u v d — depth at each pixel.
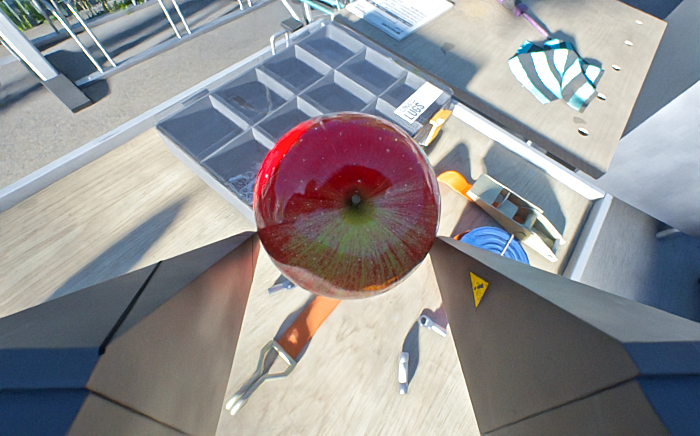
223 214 0.375
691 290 1.304
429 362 0.319
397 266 0.109
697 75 0.955
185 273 0.073
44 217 0.348
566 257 0.400
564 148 0.501
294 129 0.113
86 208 0.359
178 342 0.063
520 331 0.074
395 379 0.308
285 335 0.314
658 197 1.247
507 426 0.079
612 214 1.459
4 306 0.300
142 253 0.341
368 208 0.113
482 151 0.476
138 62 1.587
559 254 0.401
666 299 1.270
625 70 0.637
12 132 1.306
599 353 0.053
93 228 0.348
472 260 0.100
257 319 0.321
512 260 0.098
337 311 0.334
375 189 0.110
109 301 0.056
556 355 0.063
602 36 0.696
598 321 0.056
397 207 0.108
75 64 1.541
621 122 0.551
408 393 0.303
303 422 0.282
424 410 0.297
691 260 1.381
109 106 1.434
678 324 0.056
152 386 0.054
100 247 0.339
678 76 1.055
